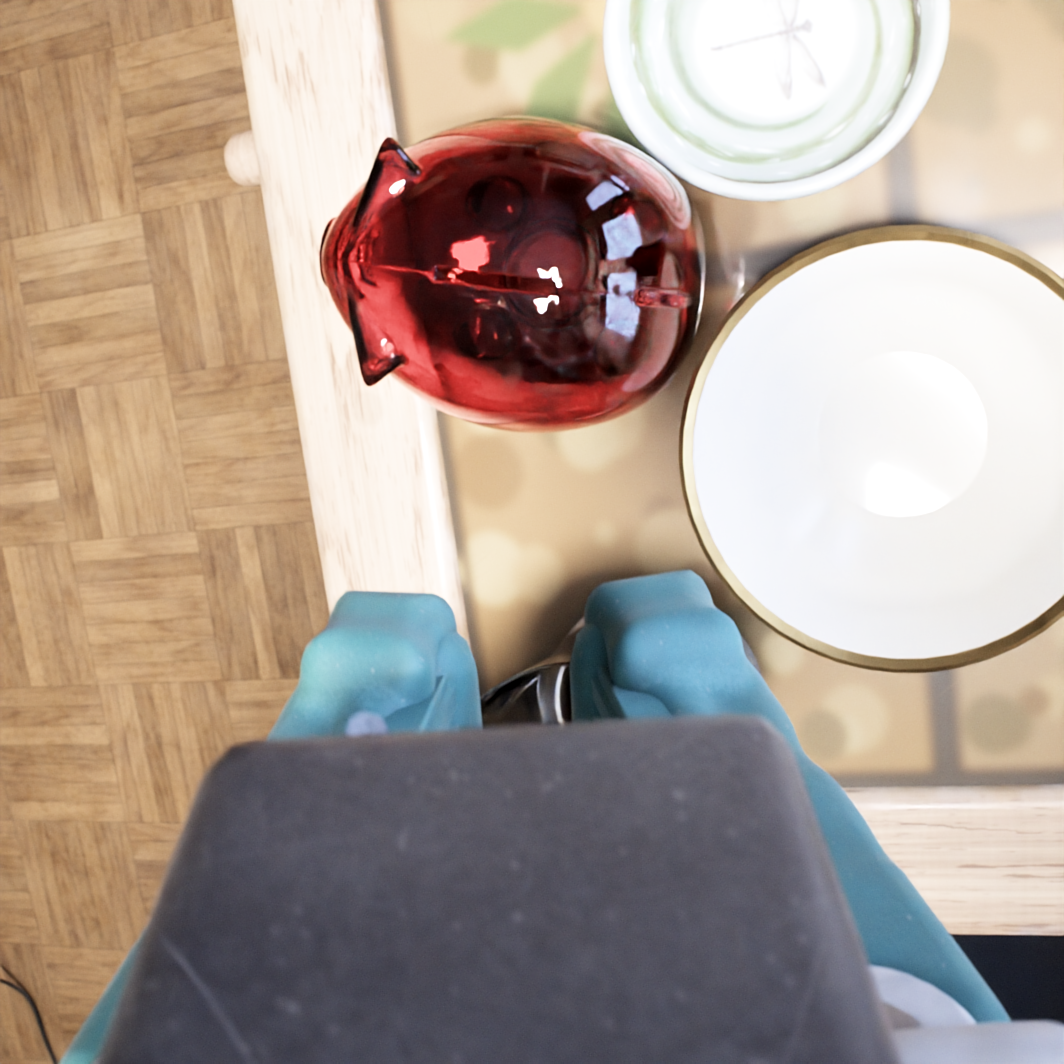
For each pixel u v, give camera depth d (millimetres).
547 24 368
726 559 335
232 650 1230
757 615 334
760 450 355
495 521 406
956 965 95
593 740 61
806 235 358
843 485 363
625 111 343
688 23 347
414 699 132
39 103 1170
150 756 1288
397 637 133
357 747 62
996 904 380
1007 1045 68
